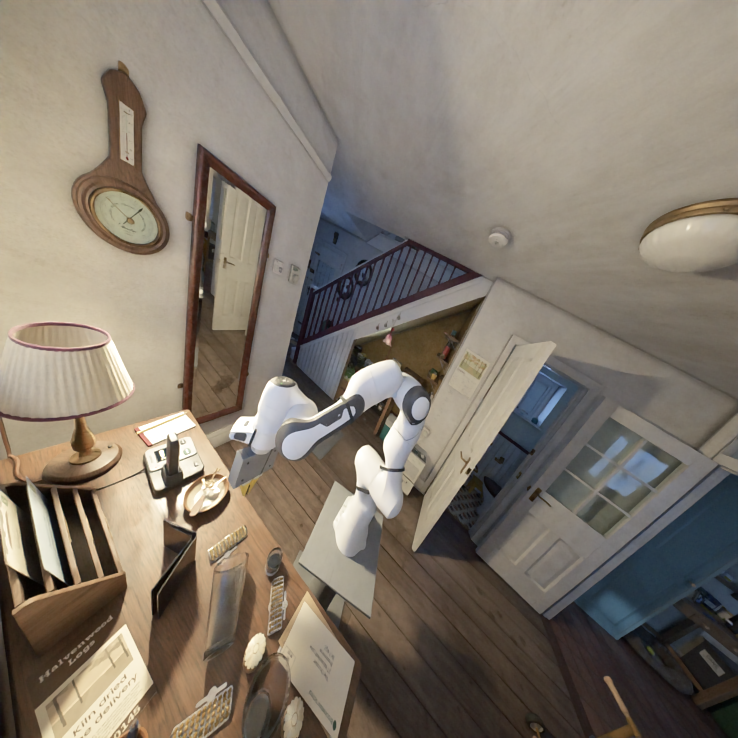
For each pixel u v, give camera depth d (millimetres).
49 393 371
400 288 3136
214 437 1399
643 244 665
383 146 1087
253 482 520
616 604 1918
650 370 1334
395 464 598
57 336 419
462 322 2780
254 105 829
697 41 345
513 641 1423
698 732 1566
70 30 455
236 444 1556
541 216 892
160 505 526
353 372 2786
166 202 726
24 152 468
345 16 634
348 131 1136
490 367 1804
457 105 688
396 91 768
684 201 548
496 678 1189
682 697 1778
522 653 1387
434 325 2963
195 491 587
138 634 364
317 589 787
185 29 597
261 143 913
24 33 415
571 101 513
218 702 348
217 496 611
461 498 2593
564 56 454
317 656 459
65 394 386
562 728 1145
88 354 403
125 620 368
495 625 1456
